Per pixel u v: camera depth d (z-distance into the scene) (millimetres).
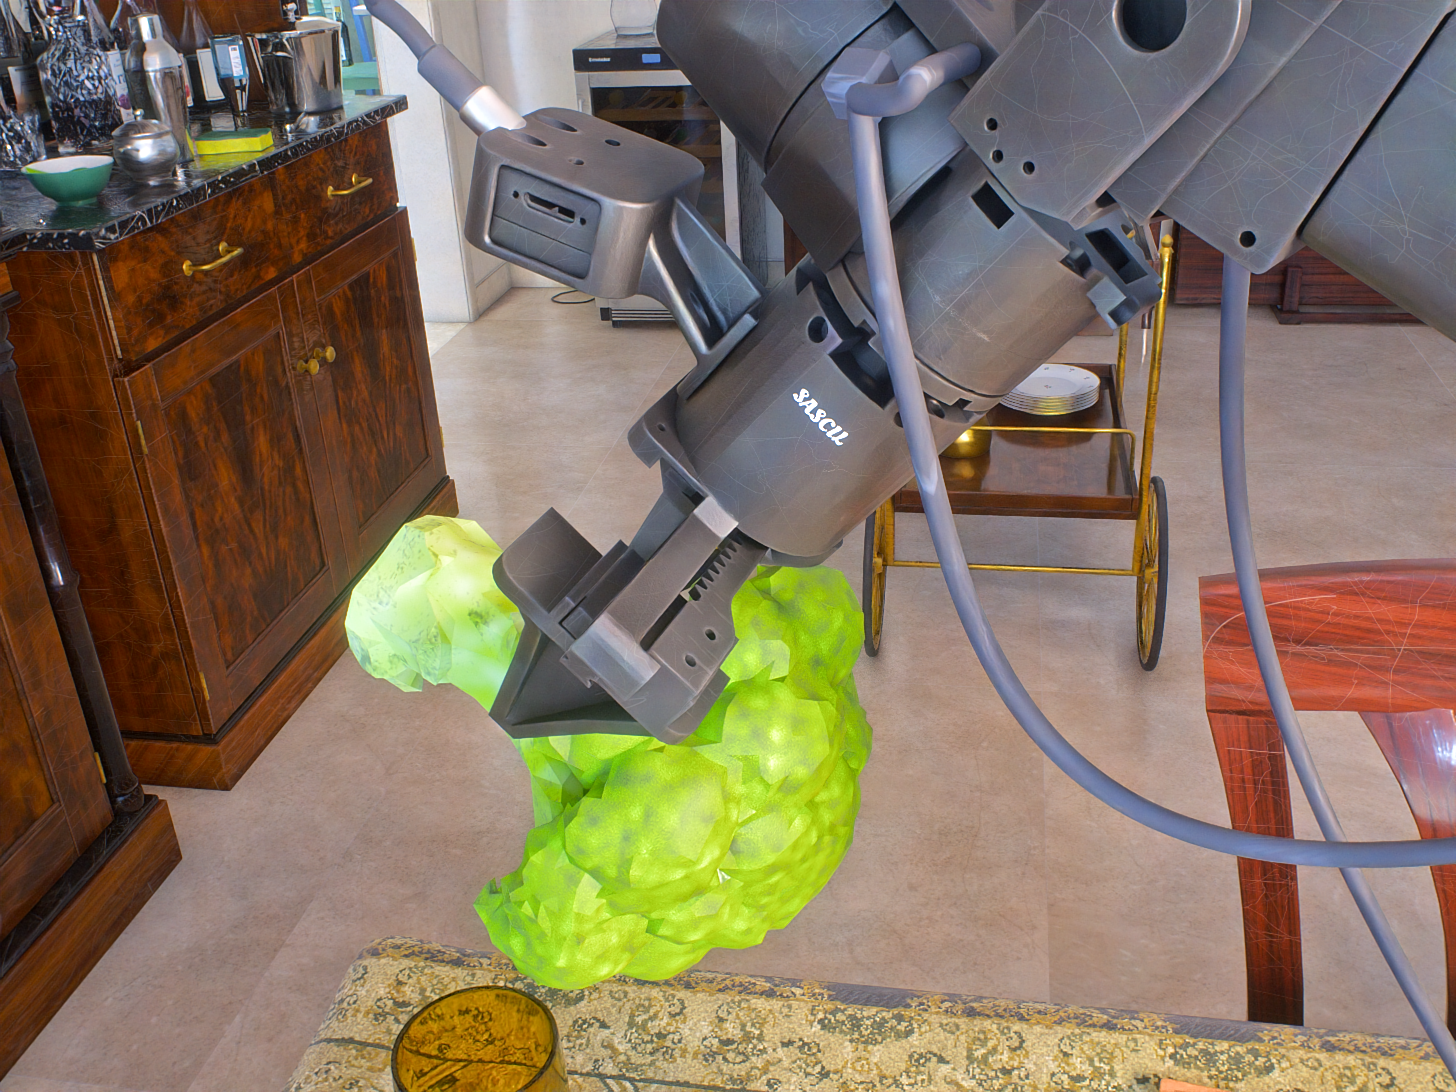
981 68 280
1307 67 235
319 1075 743
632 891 388
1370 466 3224
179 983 1904
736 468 339
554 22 4495
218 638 2262
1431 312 242
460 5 4385
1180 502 3102
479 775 2304
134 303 2009
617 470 3412
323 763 2356
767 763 389
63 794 1912
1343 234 246
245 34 2625
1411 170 235
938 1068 731
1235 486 397
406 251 2913
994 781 2223
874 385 322
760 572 416
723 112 320
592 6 4452
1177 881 1993
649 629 309
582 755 392
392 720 2464
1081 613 2685
